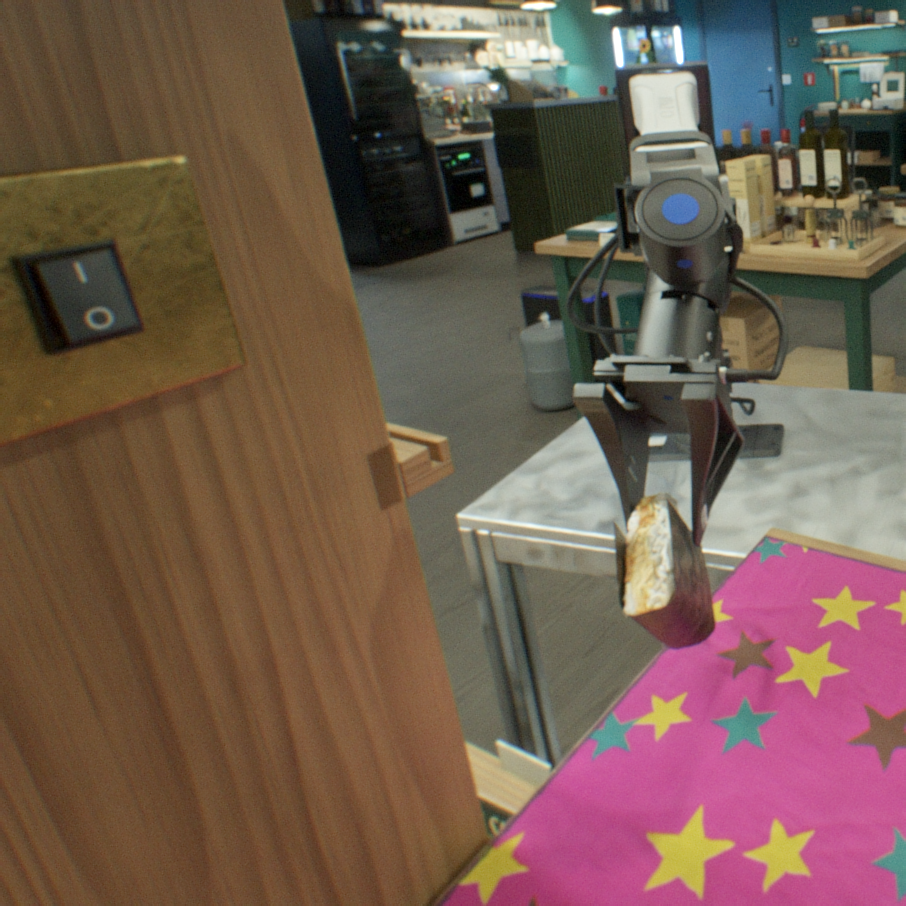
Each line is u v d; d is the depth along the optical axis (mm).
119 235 247
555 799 430
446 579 2063
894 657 518
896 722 467
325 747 330
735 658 526
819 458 886
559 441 967
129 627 264
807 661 520
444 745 386
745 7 7481
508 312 4473
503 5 7393
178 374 265
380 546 346
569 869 391
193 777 285
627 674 1697
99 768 259
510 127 5806
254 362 293
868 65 6992
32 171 228
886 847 392
